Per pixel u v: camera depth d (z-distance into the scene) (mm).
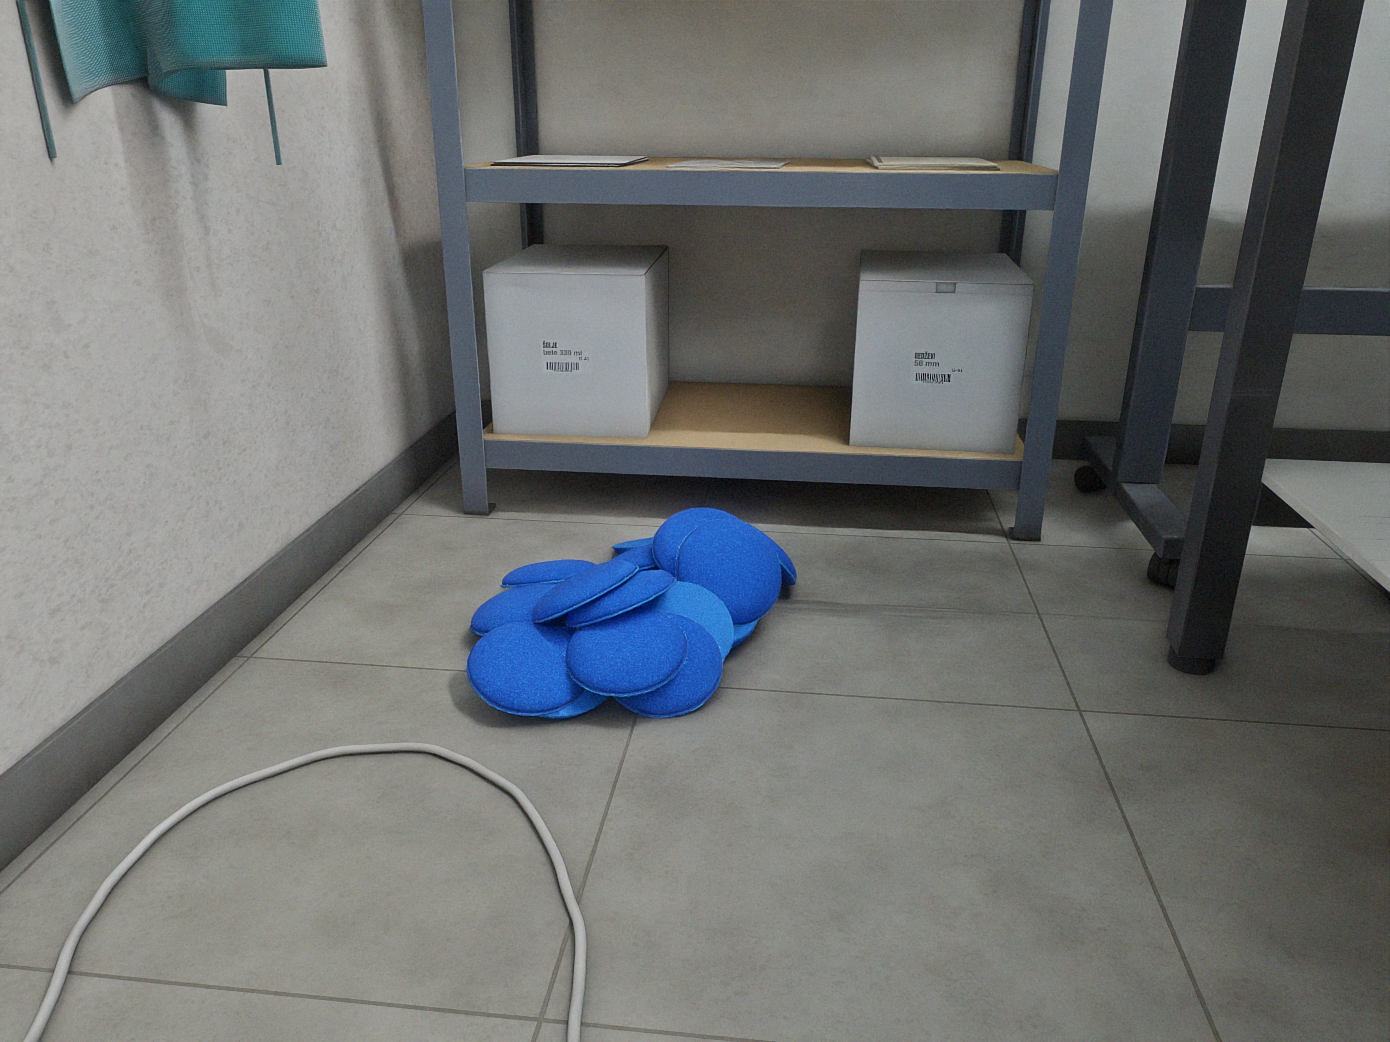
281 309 1251
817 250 1773
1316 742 1019
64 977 730
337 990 727
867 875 839
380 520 1550
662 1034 694
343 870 842
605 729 1035
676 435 1559
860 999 722
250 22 919
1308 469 1058
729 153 1733
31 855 857
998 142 1678
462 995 723
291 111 1252
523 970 745
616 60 1701
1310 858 860
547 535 1507
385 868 844
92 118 913
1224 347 1047
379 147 1504
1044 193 1326
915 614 1275
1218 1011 713
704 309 1832
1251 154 1642
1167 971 746
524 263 1544
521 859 855
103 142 929
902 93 1669
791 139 1713
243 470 1184
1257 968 749
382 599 1308
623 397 1526
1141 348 1402
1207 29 1257
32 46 833
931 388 1465
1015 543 1486
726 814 911
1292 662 1167
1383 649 1196
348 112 1402
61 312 887
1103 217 1701
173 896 813
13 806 848
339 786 946
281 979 736
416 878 833
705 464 1513
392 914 796
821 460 1490
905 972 744
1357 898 816
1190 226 1339
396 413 1611
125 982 733
